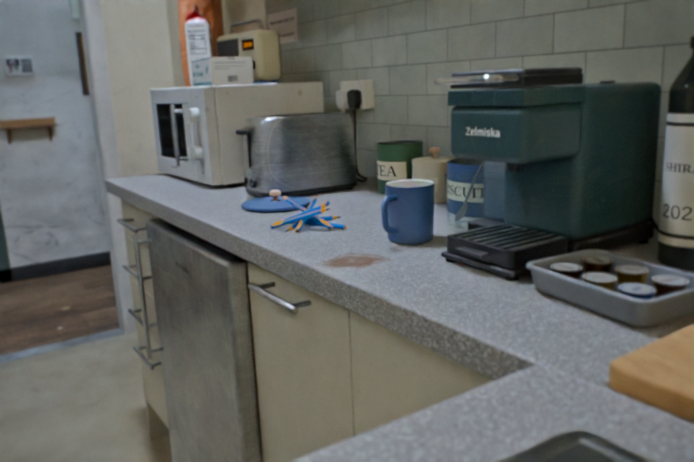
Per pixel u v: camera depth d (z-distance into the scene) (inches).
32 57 154.85
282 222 46.25
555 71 31.54
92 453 83.20
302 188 59.67
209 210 54.84
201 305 54.09
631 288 26.70
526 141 31.08
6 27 151.76
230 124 65.15
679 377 19.72
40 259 164.56
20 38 153.75
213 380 54.55
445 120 59.27
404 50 62.62
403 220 40.11
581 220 34.50
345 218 49.33
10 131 153.23
